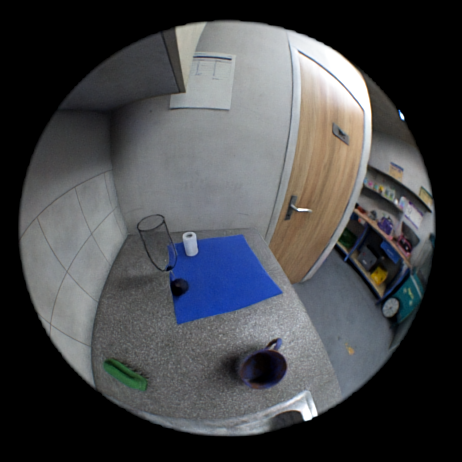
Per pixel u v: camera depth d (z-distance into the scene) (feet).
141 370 0.333
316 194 1.989
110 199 1.081
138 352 0.456
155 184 1.339
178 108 0.887
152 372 0.355
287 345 0.624
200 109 0.952
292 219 2.211
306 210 1.874
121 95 0.361
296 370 0.414
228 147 1.285
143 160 1.131
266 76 0.715
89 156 0.579
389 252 2.315
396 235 2.407
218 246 1.554
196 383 0.367
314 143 1.398
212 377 0.427
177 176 1.358
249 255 1.460
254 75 0.711
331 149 1.473
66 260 0.381
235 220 1.904
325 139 1.357
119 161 1.027
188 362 0.506
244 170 1.489
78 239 0.561
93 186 0.740
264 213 1.942
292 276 3.776
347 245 5.377
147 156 1.120
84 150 0.477
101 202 0.910
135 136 0.932
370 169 3.736
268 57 0.459
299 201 2.000
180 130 1.054
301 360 0.481
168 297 0.935
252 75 0.711
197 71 0.603
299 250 2.906
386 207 3.100
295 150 1.451
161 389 0.247
